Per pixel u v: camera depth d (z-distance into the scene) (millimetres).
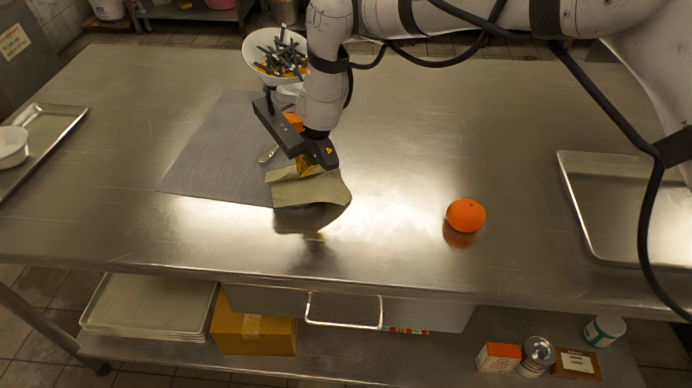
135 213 778
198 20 3288
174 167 862
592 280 663
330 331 1253
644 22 318
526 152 883
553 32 317
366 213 769
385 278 671
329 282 676
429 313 724
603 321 1151
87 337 1252
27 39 2144
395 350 1210
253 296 747
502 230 737
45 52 2265
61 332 1147
